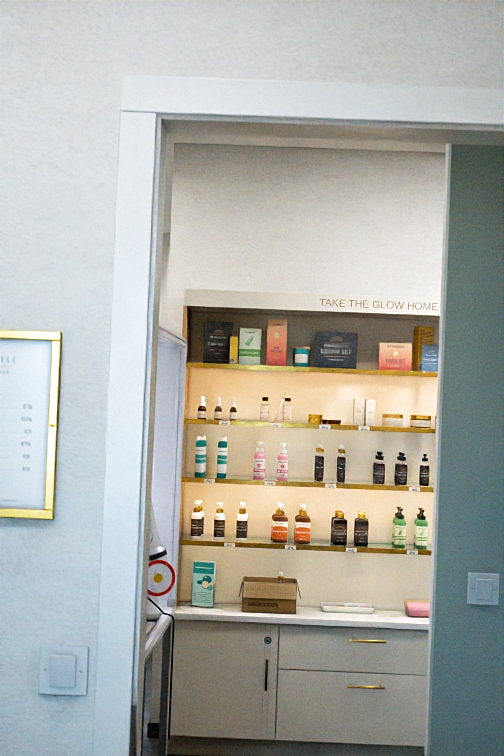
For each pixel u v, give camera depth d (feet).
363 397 20.215
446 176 12.026
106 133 7.448
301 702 19.041
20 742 7.351
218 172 20.463
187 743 19.266
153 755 19.154
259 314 20.284
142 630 7.524
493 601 11.593
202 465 19.597
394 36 7.434
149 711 21.907
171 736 19.273
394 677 19.028
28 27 7.475
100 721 7.301
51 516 7.333
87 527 7.381
